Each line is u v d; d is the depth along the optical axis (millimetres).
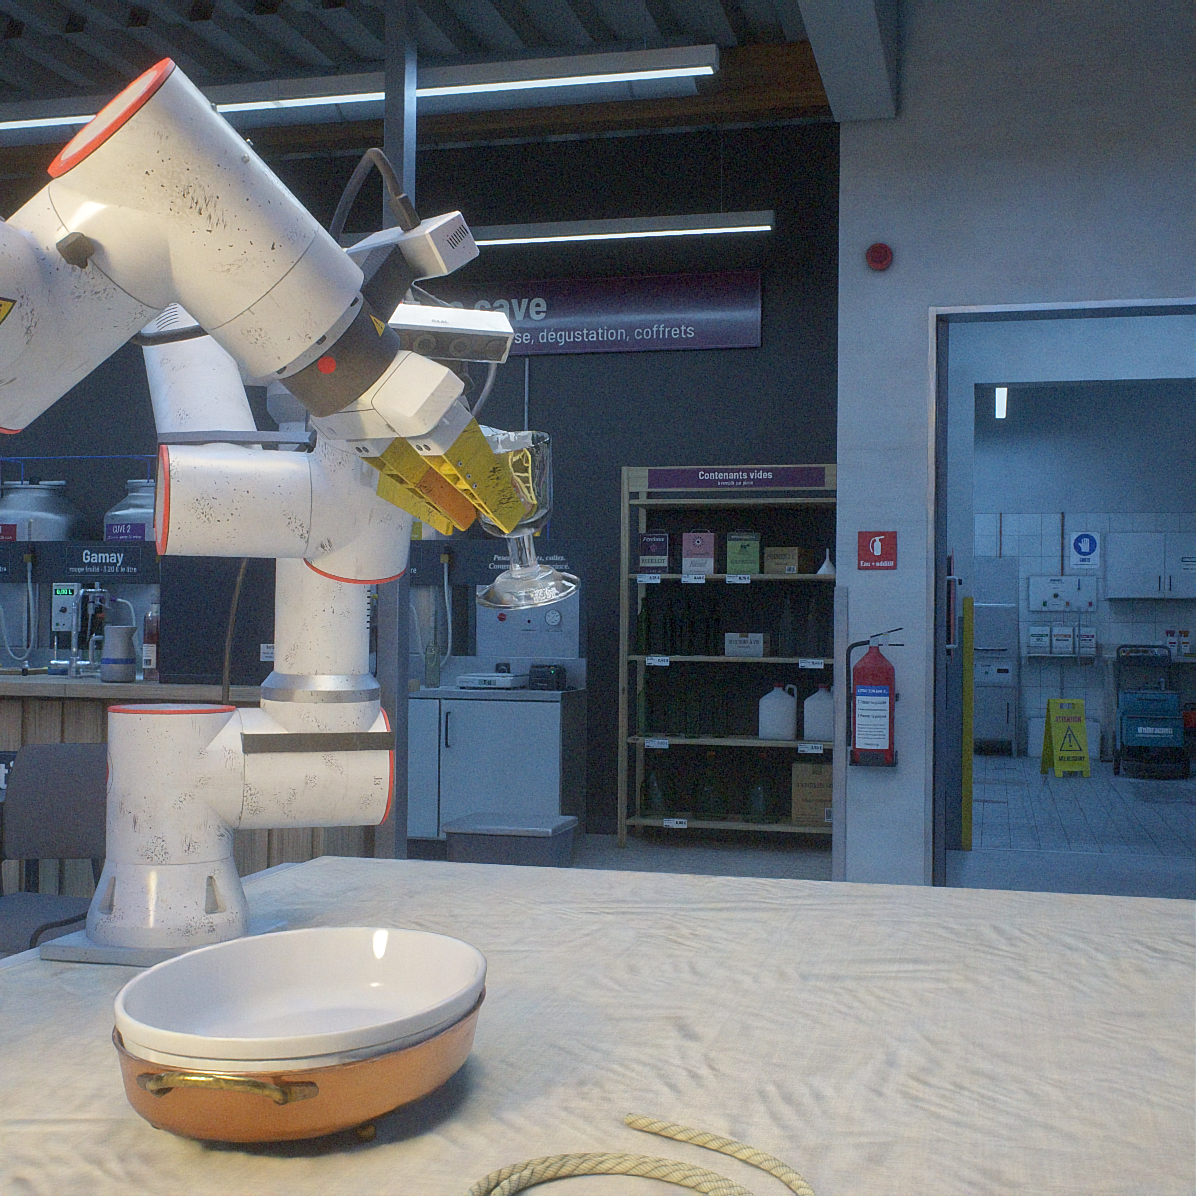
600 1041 1151
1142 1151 923
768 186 8257
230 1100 866
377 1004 1153
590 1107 995
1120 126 5910
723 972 1383
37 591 8504
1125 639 14127
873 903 1734
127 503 8535
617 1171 871
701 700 8299
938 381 6140
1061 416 14304
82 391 9260
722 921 1620
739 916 1649
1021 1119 980
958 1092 1035
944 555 6123
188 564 4694
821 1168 888
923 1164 896
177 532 1091
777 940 1526
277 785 1444
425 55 7553
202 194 724
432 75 5395
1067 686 14246
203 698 4519
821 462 8162
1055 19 5976
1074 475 14266
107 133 701
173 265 741
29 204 744
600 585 8448
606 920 1618
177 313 1361
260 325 758
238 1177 863
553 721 7256
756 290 8239
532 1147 918
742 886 1837
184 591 4695
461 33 7167
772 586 8215
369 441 851
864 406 6131
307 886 1804
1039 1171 887
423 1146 917
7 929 3288
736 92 7113
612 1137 937
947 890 1825
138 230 725
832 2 4984
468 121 7434
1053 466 14314
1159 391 14095
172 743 1410
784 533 8204
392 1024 903
